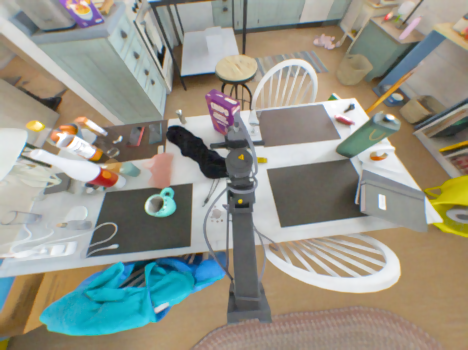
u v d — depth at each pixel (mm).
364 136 521
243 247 266
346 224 526
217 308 1005
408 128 1613
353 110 768
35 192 894
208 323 973
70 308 347
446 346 884
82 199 610
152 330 969
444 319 936
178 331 962
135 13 1304
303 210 551
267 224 536
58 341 965
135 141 719
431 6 1544
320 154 658
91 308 344
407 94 1828
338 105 788
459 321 929
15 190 814
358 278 349
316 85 843
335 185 589
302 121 746
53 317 344
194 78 2180
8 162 418
